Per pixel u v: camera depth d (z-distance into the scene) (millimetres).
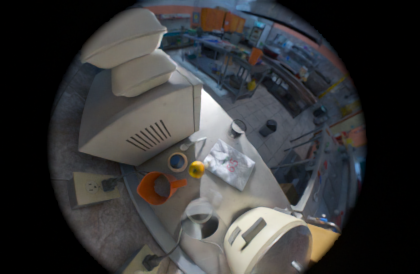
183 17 1860
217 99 1782
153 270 89
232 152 419
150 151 311
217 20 2245
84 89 166
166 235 246
